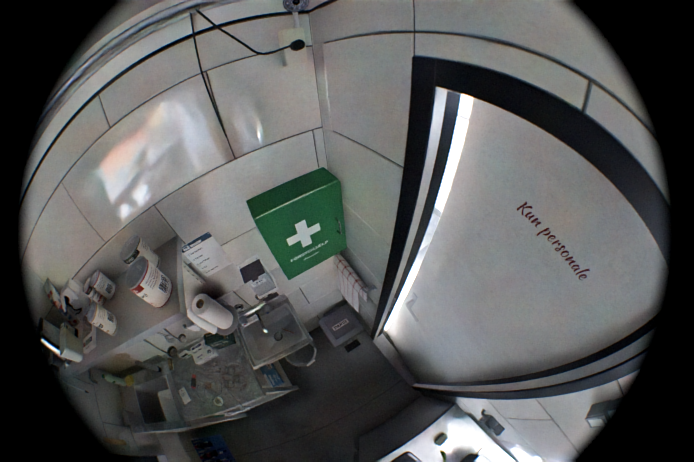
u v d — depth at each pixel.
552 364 0.243
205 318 0.673
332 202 0.730
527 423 0.253
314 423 1.223
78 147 0.149
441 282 0.711
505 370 0.426
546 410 0.190
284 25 0.334
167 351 0.777
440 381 0.954
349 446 1.048
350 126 0.516
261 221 0.601
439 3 0.131
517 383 0.342
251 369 0.891
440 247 0.654
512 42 0.104
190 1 0.113
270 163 0.629
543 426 0.178
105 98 0.154
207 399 0.712
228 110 0.435
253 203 0.640
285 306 1.160
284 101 0.513
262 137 0.553
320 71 0.476
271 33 0.337
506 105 0.171
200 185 0.521
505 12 0.075
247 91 0.430
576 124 0.095
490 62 0.151
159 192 0.436
